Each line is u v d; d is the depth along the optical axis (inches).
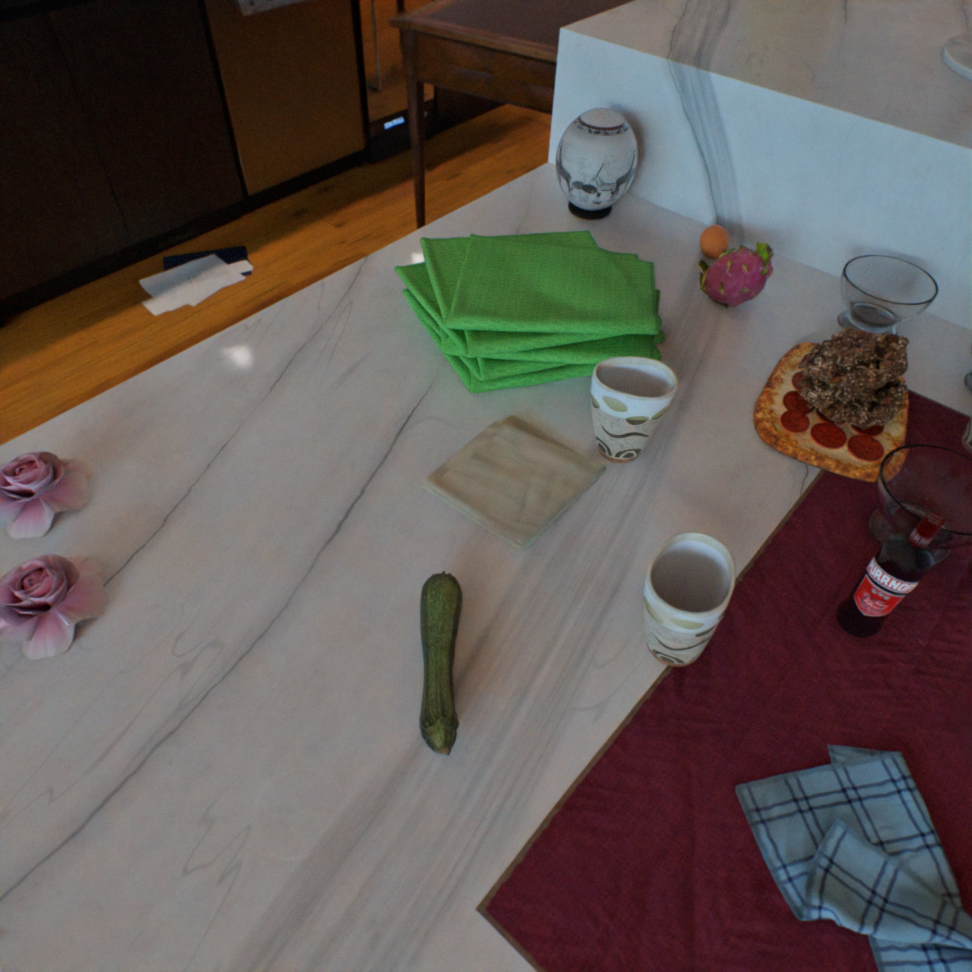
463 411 34.64
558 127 50.70
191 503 30.38
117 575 27.88
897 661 26.14
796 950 20.11
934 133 36.78
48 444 32.45
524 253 38.60
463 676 25.43
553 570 28.57
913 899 20.72
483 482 31.14
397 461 32.32
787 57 43.85
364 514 30.22
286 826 21.98
